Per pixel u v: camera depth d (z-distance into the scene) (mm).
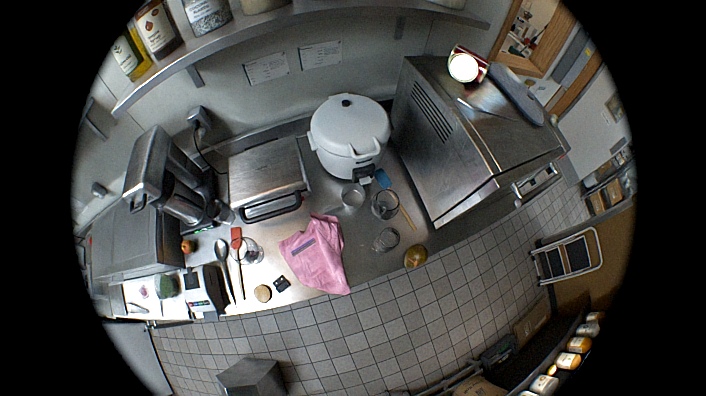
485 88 484
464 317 1339
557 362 494
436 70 495
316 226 674
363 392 1087
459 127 420
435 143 541
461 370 1131
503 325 1273
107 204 587
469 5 456
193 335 1151
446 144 493
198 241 668
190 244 619
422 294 1431
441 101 448
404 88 592
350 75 710
